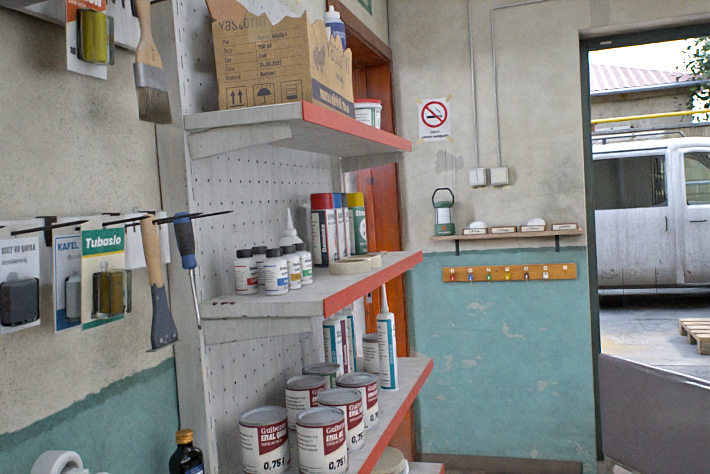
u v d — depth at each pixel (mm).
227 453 1371
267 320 1202
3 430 859
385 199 3259
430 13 3164
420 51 3192
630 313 7016
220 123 1185
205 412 1239
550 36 3018
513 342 3175
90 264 854
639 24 2960
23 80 919
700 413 2197
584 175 3225
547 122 3051
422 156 3230
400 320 3287
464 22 3122
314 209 1750
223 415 1361
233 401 1406
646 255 6883
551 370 3134
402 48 3216
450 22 3141
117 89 1122
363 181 3286
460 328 3243
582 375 3096
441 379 3291
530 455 3195
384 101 3222
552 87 3033
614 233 6962
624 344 5676
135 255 1083
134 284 1142
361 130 1504
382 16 3122
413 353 3322
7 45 895
